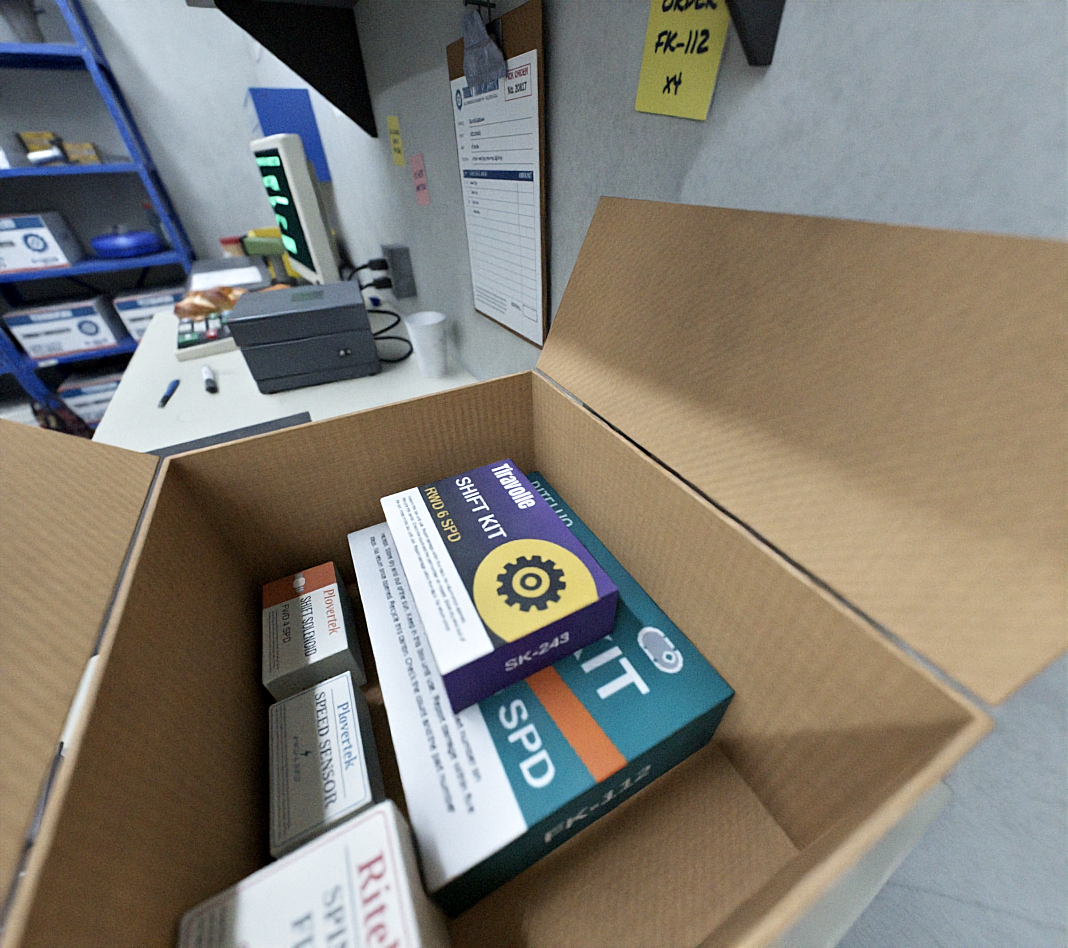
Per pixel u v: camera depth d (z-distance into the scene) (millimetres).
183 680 232
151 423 746
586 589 273
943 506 165
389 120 811
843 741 208
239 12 731
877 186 227
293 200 898
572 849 267
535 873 259
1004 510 152
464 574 286
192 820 202
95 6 2029
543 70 398
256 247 1232
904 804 132
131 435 714
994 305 158
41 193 2230
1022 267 153
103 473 261
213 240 2655
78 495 239
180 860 185
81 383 2416
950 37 189
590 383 339
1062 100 170
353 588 436
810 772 234
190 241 2605
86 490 245
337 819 244
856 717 197
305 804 249
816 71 234
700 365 258
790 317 218
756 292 233
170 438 702
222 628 298
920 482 172
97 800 154
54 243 2070
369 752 286
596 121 379
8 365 2162
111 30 2085
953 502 163
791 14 235
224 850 218
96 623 191
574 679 277
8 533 201
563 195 450
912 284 179
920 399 174
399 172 866
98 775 158
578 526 390
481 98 495
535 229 487
